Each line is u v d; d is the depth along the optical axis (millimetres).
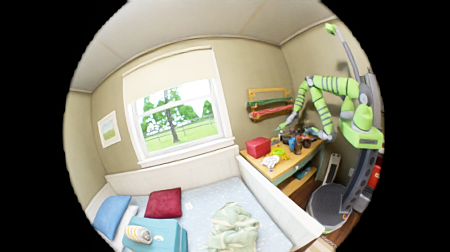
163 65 732
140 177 774
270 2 247
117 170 729
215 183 971
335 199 367
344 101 343
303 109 1140
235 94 997
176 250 202
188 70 813
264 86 1069
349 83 146
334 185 519
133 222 282
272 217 476
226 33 821
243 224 388
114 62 433
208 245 274
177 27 529
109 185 593
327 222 231
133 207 488
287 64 1105
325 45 372
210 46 782
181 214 544
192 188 953
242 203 648
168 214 507
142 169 799
